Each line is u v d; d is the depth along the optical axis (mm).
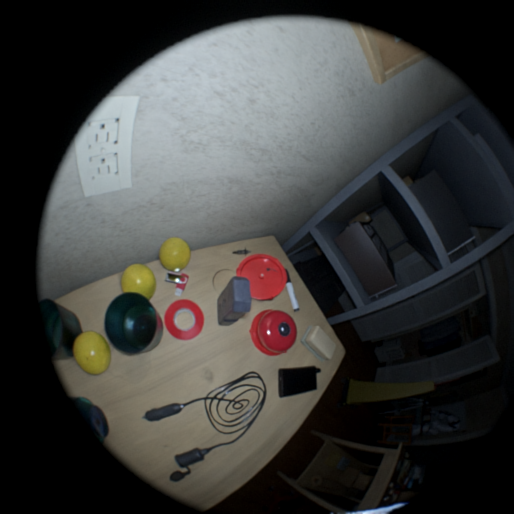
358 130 202
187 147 105
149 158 80
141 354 130
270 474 397
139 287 138
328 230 622
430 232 303
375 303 481
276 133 157
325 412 1025
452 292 1035
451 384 976
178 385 148
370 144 263
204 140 111
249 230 407
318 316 451
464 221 238
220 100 72
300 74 68
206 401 161
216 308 267
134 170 76
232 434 146
